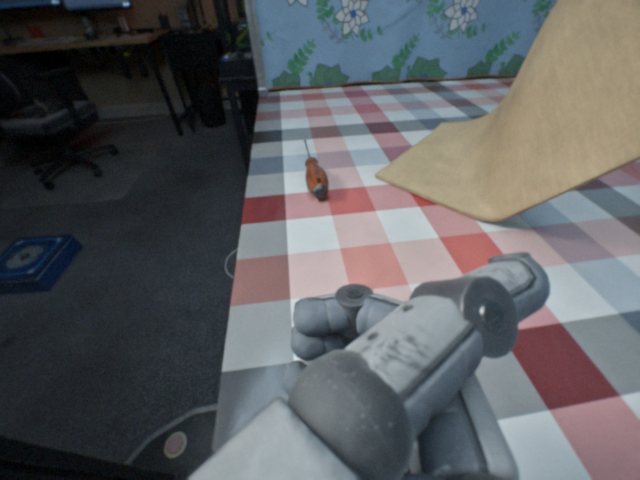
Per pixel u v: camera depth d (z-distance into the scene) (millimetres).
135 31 2309
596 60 178
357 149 407
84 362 961
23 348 1003
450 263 239
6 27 2257
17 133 1620
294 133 456
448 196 306
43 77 1476
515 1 592
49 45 1874
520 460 139
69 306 1137
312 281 229
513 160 253
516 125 253
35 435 798
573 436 145
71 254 1328
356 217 289
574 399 159
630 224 270
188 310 1111
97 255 1356
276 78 641
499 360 177
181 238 1432
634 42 156
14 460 251
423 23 606
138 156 2160
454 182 326
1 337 1037
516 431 148
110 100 2751
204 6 2326
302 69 630
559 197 306
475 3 577
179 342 1010
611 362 173
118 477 380
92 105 1864
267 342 191
